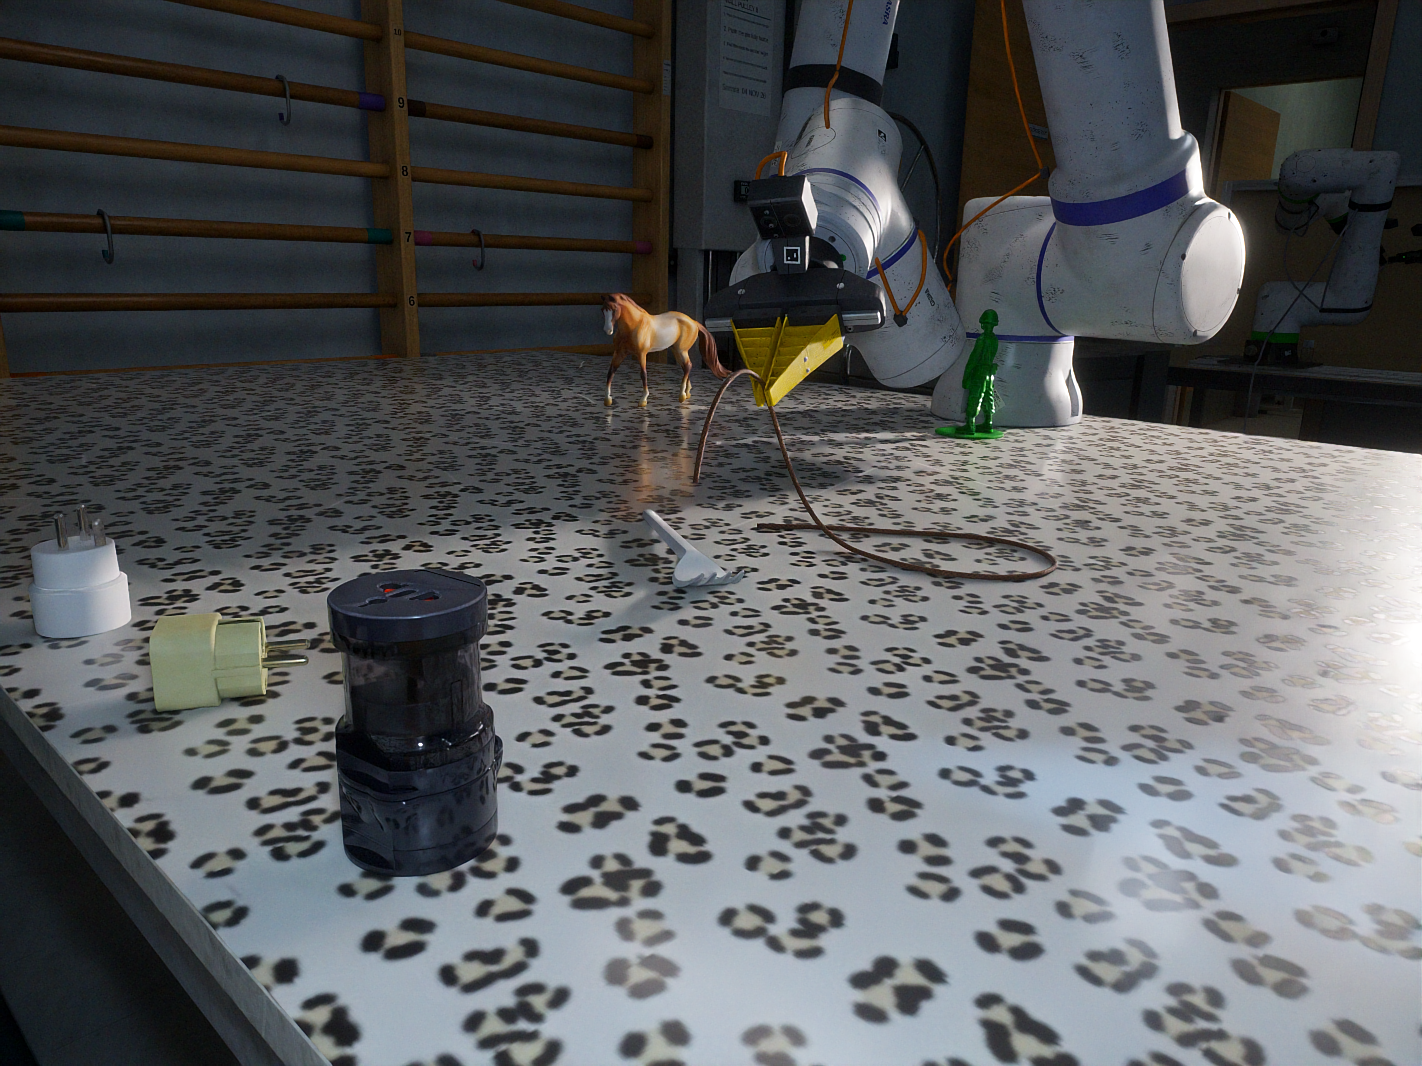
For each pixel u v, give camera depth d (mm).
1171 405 6439
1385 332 3941
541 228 2777
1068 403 1289
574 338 2937
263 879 314
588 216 2888
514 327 2775
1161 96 1029
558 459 993
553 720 428
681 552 647
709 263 3149
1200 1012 268
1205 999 272
